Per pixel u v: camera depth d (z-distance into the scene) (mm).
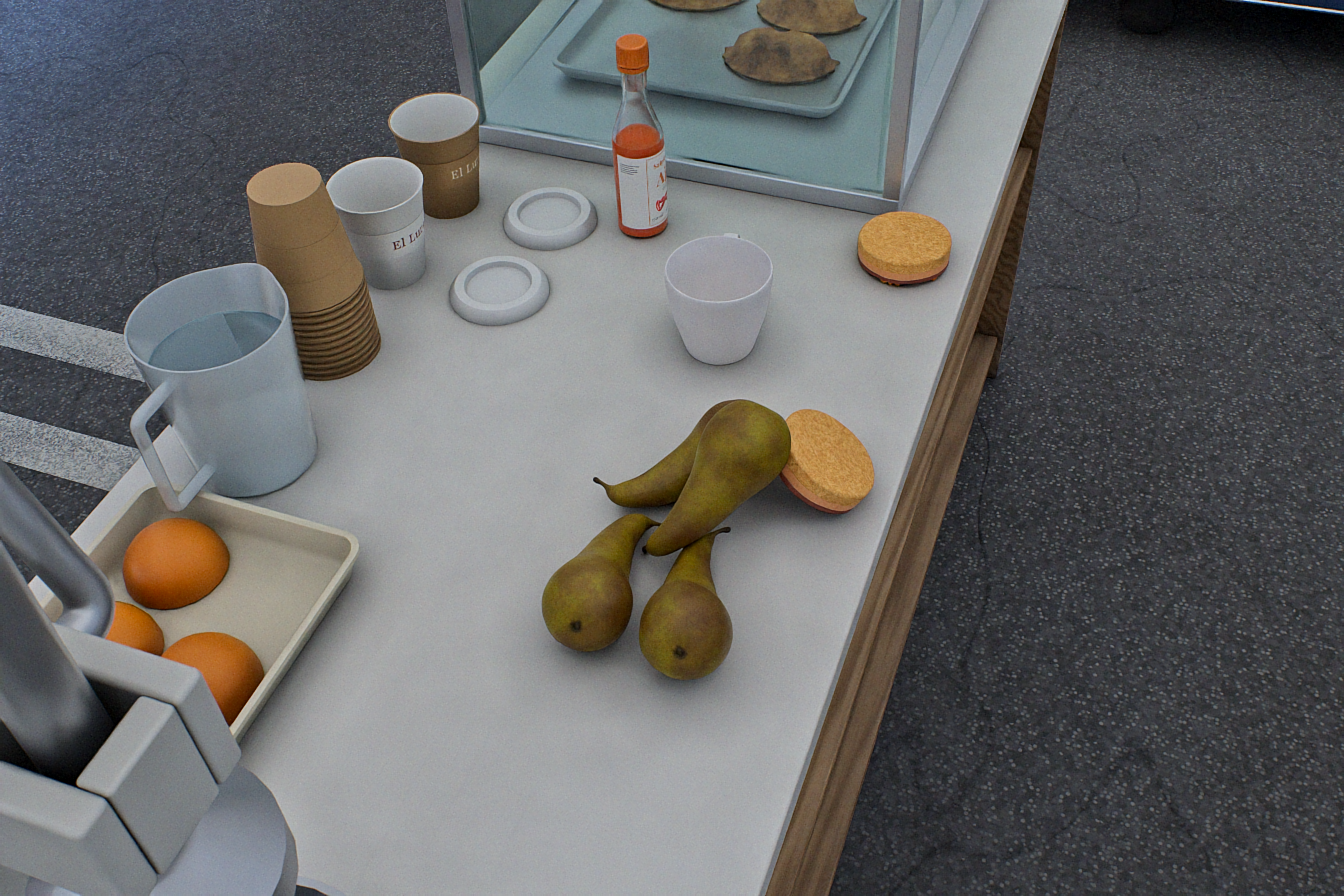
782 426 914
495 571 952
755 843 799
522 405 1070
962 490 2195
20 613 349
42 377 2472
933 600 2041
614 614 864
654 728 857
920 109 1313
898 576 1951
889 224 1178
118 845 382
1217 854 1738
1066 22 3238
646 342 1118
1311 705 1889
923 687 1933
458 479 1016
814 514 979
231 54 3276
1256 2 2941
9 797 374
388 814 821
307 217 1002
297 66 3224
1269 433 2260
